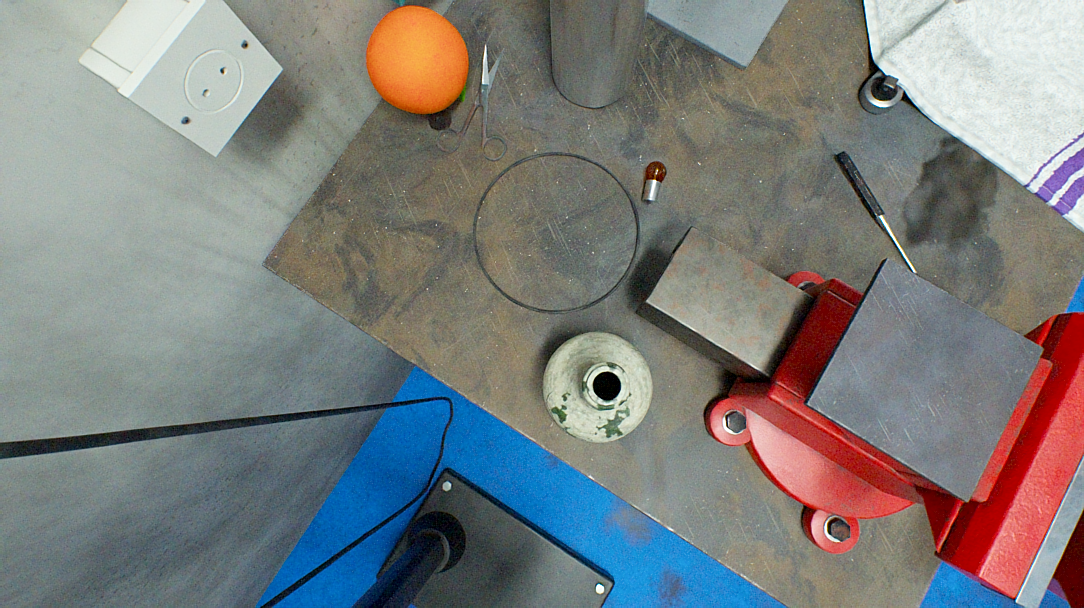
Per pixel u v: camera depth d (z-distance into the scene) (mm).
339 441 1208
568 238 595
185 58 348
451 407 1375
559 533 1356
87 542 610
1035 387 374
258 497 975
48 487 512
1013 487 357
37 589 579
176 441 655
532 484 1374
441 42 510
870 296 383
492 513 1321
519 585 1295
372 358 1102
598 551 1349
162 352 548
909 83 596
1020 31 604
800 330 452
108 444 327
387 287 588
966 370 375
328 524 1362
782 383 439
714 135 613
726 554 544
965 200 598
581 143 612
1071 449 356
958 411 371
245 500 932
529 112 618
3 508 478
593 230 597
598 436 470
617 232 596
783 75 624
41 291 399
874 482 507
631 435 563
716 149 610
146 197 434
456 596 1293
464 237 596
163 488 686
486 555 1306
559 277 589
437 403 1407
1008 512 352
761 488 554
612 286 587
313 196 605
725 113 617
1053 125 584
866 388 374
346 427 1198
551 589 1294
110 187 402
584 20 473
